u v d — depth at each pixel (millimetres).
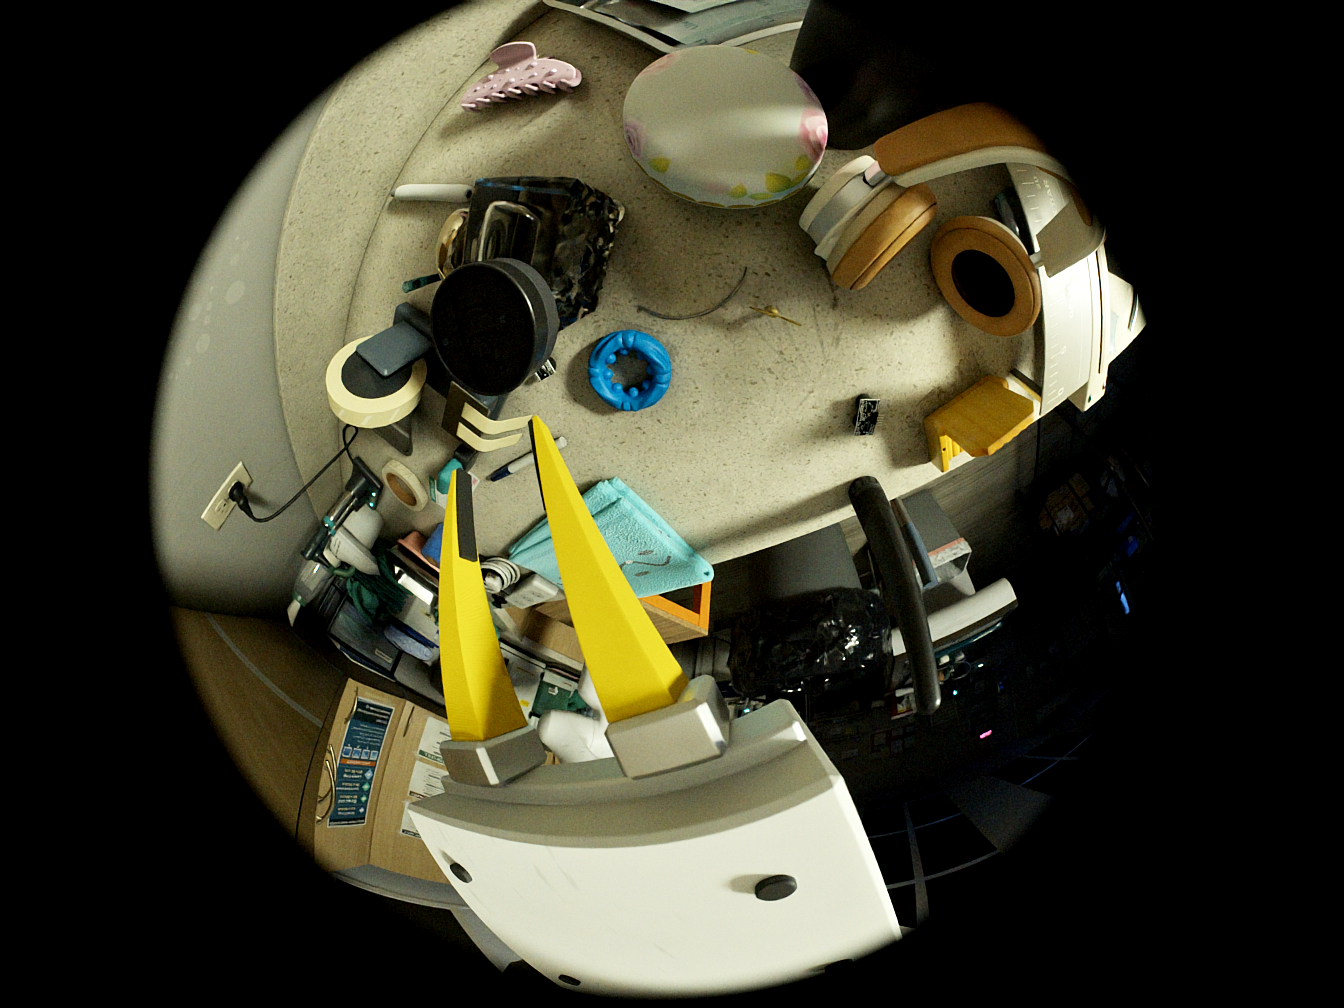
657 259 175
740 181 83
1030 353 112
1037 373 117
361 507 456
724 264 171
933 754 1855
